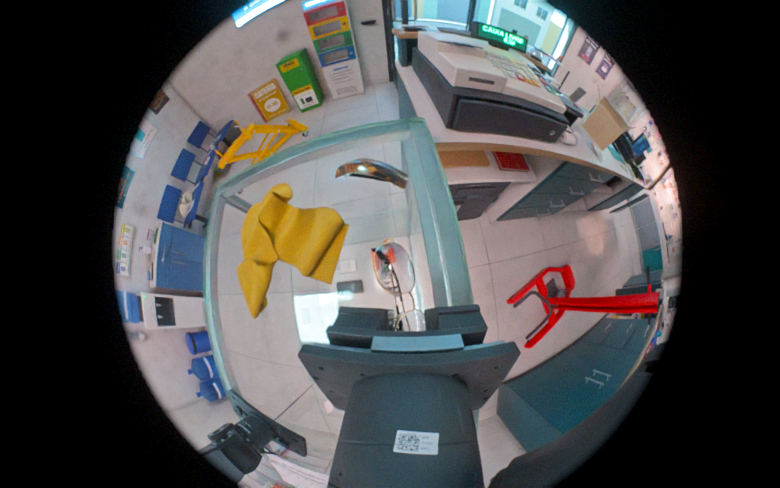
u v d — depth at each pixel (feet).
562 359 2.468
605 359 1.294
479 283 3.617
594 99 2.880
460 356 0.197
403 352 0.219
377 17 2.165
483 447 1.774
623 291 2.600
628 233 3.470
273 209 0.661
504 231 3.827
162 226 1.737
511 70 0.660
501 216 3.284
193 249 3.172
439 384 0.182
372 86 5.283
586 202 3.440
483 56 0.663
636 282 1.997
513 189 2.653
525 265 3.630
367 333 0.251
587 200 3.373
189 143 2.696
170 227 2.101
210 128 3.498
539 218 3.857
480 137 1.046
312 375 0.223
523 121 0.848
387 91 5.129
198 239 3.439
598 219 3.743
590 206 3.289
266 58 2.415
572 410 0.899
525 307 3.421
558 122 0.754
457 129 1.065
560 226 3.779
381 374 0.203
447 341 0.227
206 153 3.968
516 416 1.941
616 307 1.142
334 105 5.092
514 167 1.946
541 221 3.838
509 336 3.307
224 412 1.852
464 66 0.614
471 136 1.048
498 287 3.571
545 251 3.664
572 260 3.548
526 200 2.433
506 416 2.309
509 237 3.792
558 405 1.243
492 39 0.609
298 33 2.002
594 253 3.513
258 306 0.592
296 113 5.210
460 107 0.812
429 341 0.231
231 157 3.217
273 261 0.633
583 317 3.135
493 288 3.580
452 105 0.837
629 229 3.501
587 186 1.807
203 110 2.570
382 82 5.293
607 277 3.270
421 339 0.236
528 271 3.595
